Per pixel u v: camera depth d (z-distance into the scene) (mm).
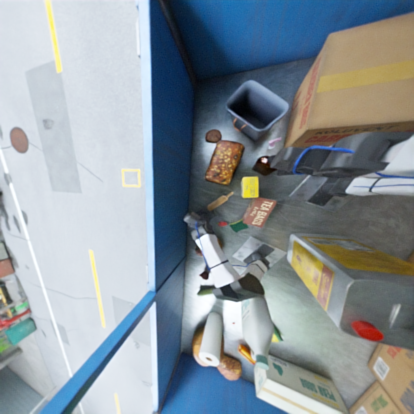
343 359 661
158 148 387
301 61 454
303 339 701
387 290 267
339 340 644
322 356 691
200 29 383
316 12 336
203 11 345
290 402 669
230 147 476
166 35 348
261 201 491
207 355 634
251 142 557
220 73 523
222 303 808
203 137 611
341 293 304
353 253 386
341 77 302
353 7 324
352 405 703
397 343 284
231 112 435
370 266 319
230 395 825
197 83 566
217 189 649
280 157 257
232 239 688
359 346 622
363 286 278
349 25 358
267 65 480
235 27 375
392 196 465
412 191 254
